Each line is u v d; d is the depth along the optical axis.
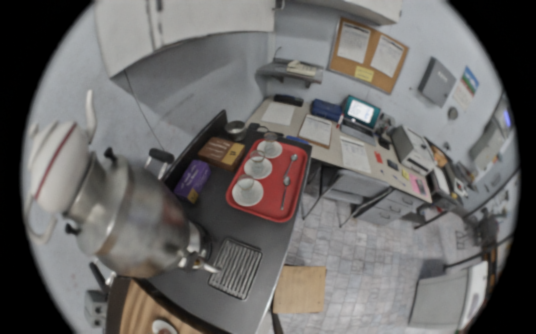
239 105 0.838
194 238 0.341
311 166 1.748
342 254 1.164
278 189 0.539
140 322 0.174
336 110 1.024
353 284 0.981
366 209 1.139
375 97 0.898
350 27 0.524
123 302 0.189
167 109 0.362
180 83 0.363
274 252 0.415
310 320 0.810
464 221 1.113
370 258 1.116
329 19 0.539
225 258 0.377
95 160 0.085
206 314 0.279
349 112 1.036
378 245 1.187
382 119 0.972
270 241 0.434
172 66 0.294
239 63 0.632
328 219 1.372
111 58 0.083
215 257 0.392
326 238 1.261
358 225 1.330
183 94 0.400
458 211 1.163
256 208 0.493
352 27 0.517
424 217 1.117
